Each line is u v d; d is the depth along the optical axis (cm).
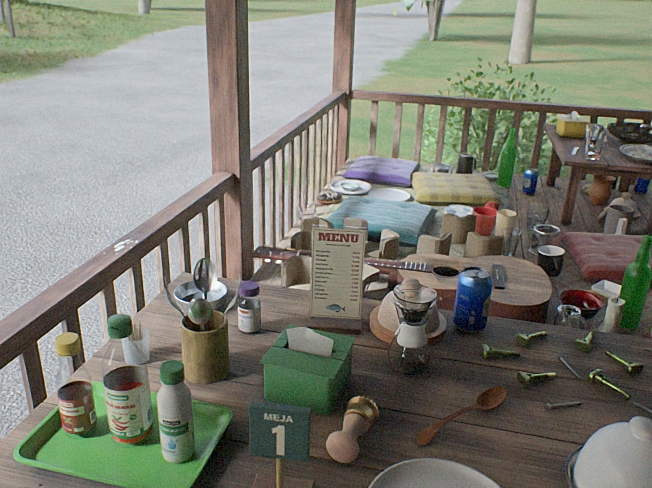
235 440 92.2
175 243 344.7
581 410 100.8
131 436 88.1
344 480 85.3
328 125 327.4
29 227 360.4
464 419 98.0
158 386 103.7
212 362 103.2
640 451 78.0
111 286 138.2
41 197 408.8
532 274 201.0
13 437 91.4
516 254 238.7
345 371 101.7
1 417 206.6
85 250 332.7
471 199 283.8
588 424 97.7
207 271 108.1
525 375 106.4
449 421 97.5
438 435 94.4
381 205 265.2
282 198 260.7
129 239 145.5
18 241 341.3
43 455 87.6
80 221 371.2
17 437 91.4
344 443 86.2
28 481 83.6
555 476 87.1
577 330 124.3
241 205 201.6
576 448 92.5
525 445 92.8
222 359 104.5
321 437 93.2
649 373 111.1
